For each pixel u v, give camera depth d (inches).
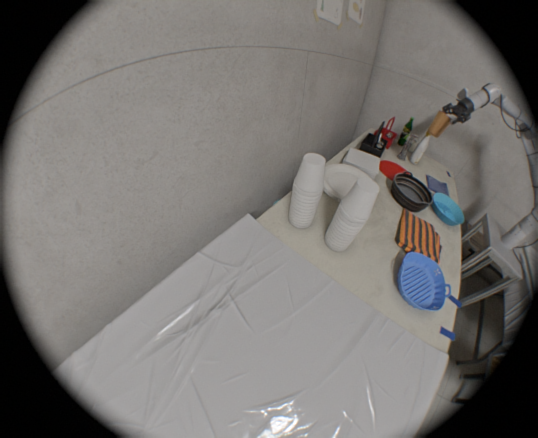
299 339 13.47
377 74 39.45
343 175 26.02
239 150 21.54
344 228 16.59
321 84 26.16
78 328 12.14
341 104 36.45
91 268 12.31
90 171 9.39
